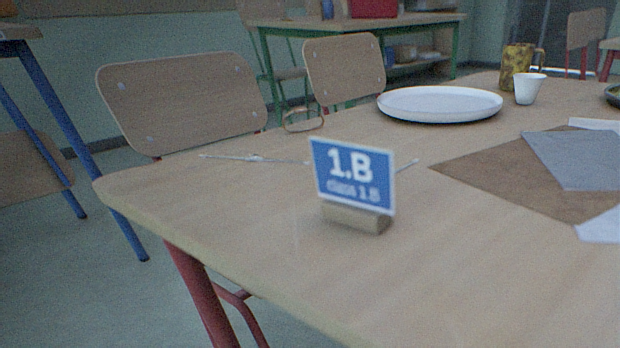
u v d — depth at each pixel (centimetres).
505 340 27.6
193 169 54.4
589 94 91.1
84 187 216.1
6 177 105.7
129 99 70.6
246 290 77.3
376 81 120.9
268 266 35.2
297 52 343.2
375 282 33.1
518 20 508.4
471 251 37.0
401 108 77.1
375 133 67.5
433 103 80.4
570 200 45.0
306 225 41.2
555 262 35.4
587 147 59.2
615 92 89.6
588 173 51.0
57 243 168.2
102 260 157.3
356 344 29.4
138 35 253.2
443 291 32.1
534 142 61.5
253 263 35.6
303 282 33.2
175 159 57.6
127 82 69.8
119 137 268.1
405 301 31.1
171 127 76.8
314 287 32.6
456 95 86.3
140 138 73.3
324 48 103.5
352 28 180.2
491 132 67.5
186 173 53.2
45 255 160.6
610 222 41.1
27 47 107.3
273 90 233.0
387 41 417.1
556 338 27.7
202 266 62.7
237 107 85.6
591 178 49.7
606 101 85.4
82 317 129.9
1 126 222.9
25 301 136.8
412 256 36.3
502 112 78.4
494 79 106.9
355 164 36.9
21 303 135.9
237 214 43.4
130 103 70.9
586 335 27.9
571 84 100.7
